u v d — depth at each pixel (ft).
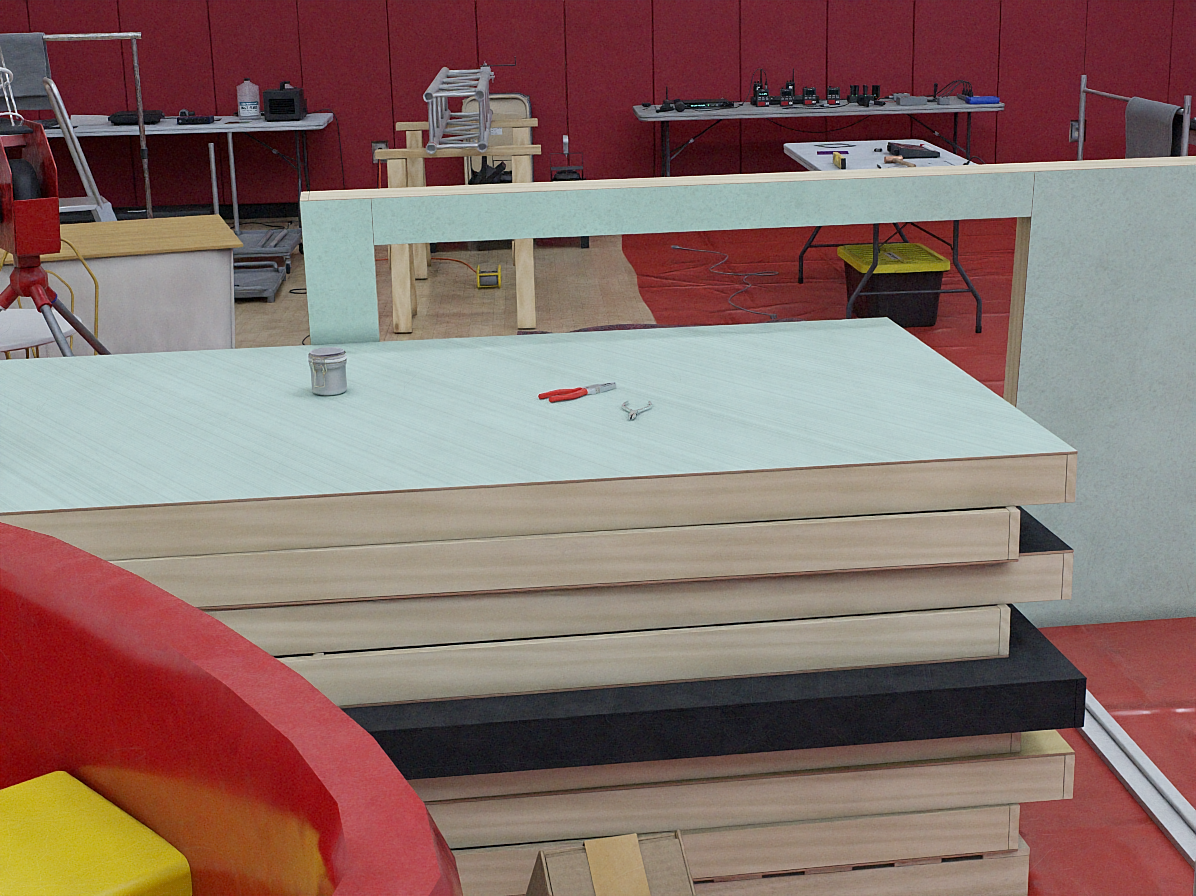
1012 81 41.036
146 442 10.757
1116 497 14.765
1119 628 15.075
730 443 10.398
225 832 2.911
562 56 40.426
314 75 40.293
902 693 9.892
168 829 3.137
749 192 13.401
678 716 9.758
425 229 13.195
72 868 3.058
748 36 40.492
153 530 9.551
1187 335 14.297
